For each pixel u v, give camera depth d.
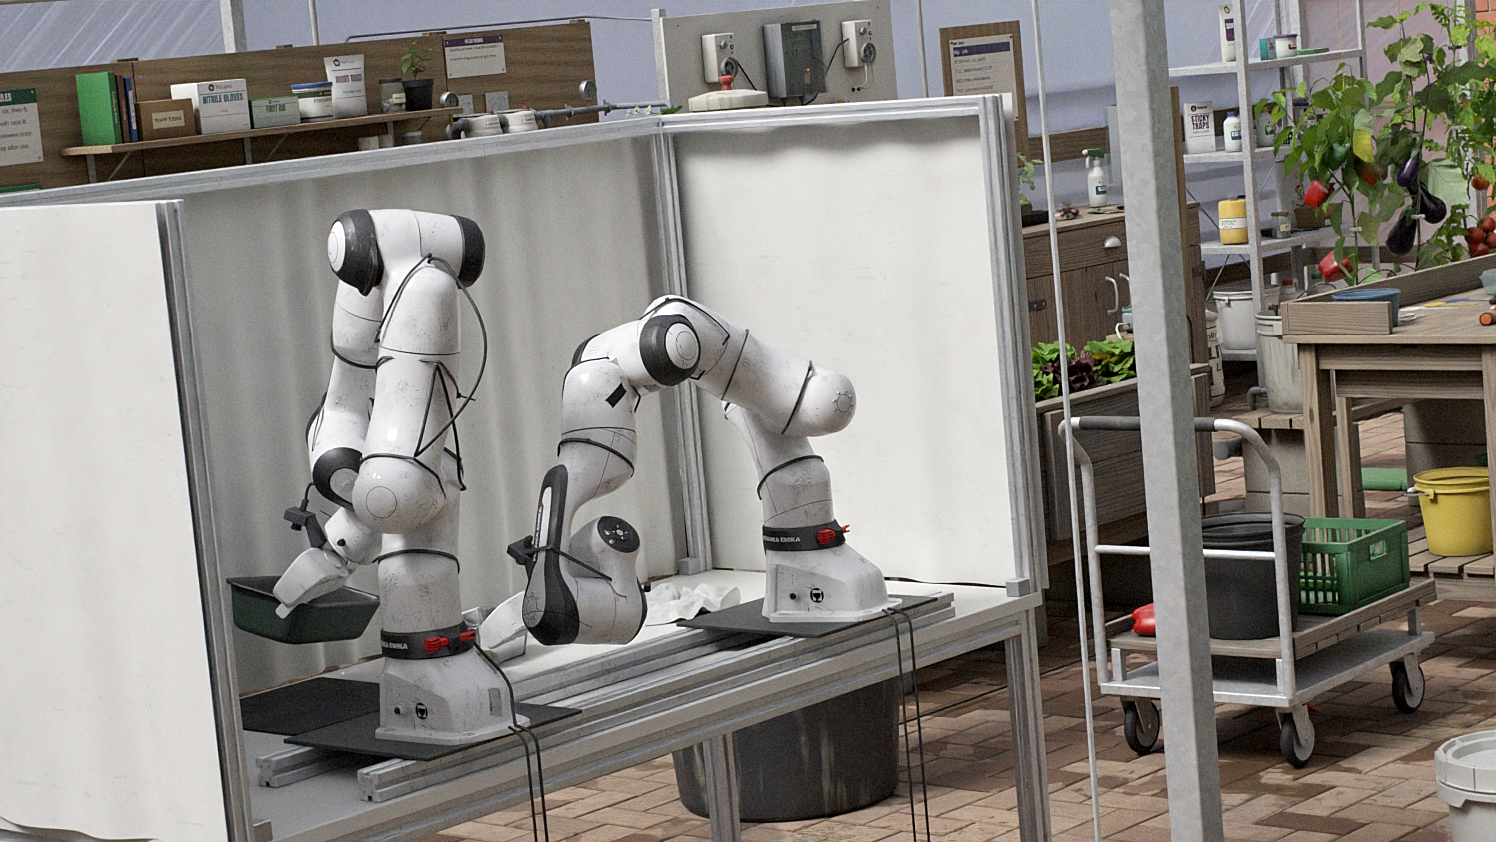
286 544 5.060
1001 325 5.191
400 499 4.258
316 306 5.090
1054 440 8.333
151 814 4.101
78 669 4.109
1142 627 7.154
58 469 4.074
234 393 4.967
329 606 4.772
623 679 4.831
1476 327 7.643
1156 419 3.976
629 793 7.312
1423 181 9.875
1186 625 3.995
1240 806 6.711
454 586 4.381
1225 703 7.679
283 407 5.042
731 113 5.502
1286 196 13.730
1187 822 4.040
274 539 5.044
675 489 5.757
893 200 5.351
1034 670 5.261
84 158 9.202
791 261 5.534
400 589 4.349
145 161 9.365
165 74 9.413
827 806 6.915
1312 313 7.780
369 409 5.179
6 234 4.081
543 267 5.467
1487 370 7.516
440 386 4.318
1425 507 7.789
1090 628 8.713
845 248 5.453
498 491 5.383
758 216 5.577
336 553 4.736
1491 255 8.574
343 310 4.486
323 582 4.688
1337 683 7.043
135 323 3.929
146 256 3.902
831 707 6.876
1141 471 8.681
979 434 5.312
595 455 4.605
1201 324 12.482
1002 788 7.038
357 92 9.799
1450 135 10.129
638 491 5.661
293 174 4.991
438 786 4.253
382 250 4.330
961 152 5.243
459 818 4.294
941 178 5.289
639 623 4.596
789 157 5.494
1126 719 7.199
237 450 4.975
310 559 4.625
